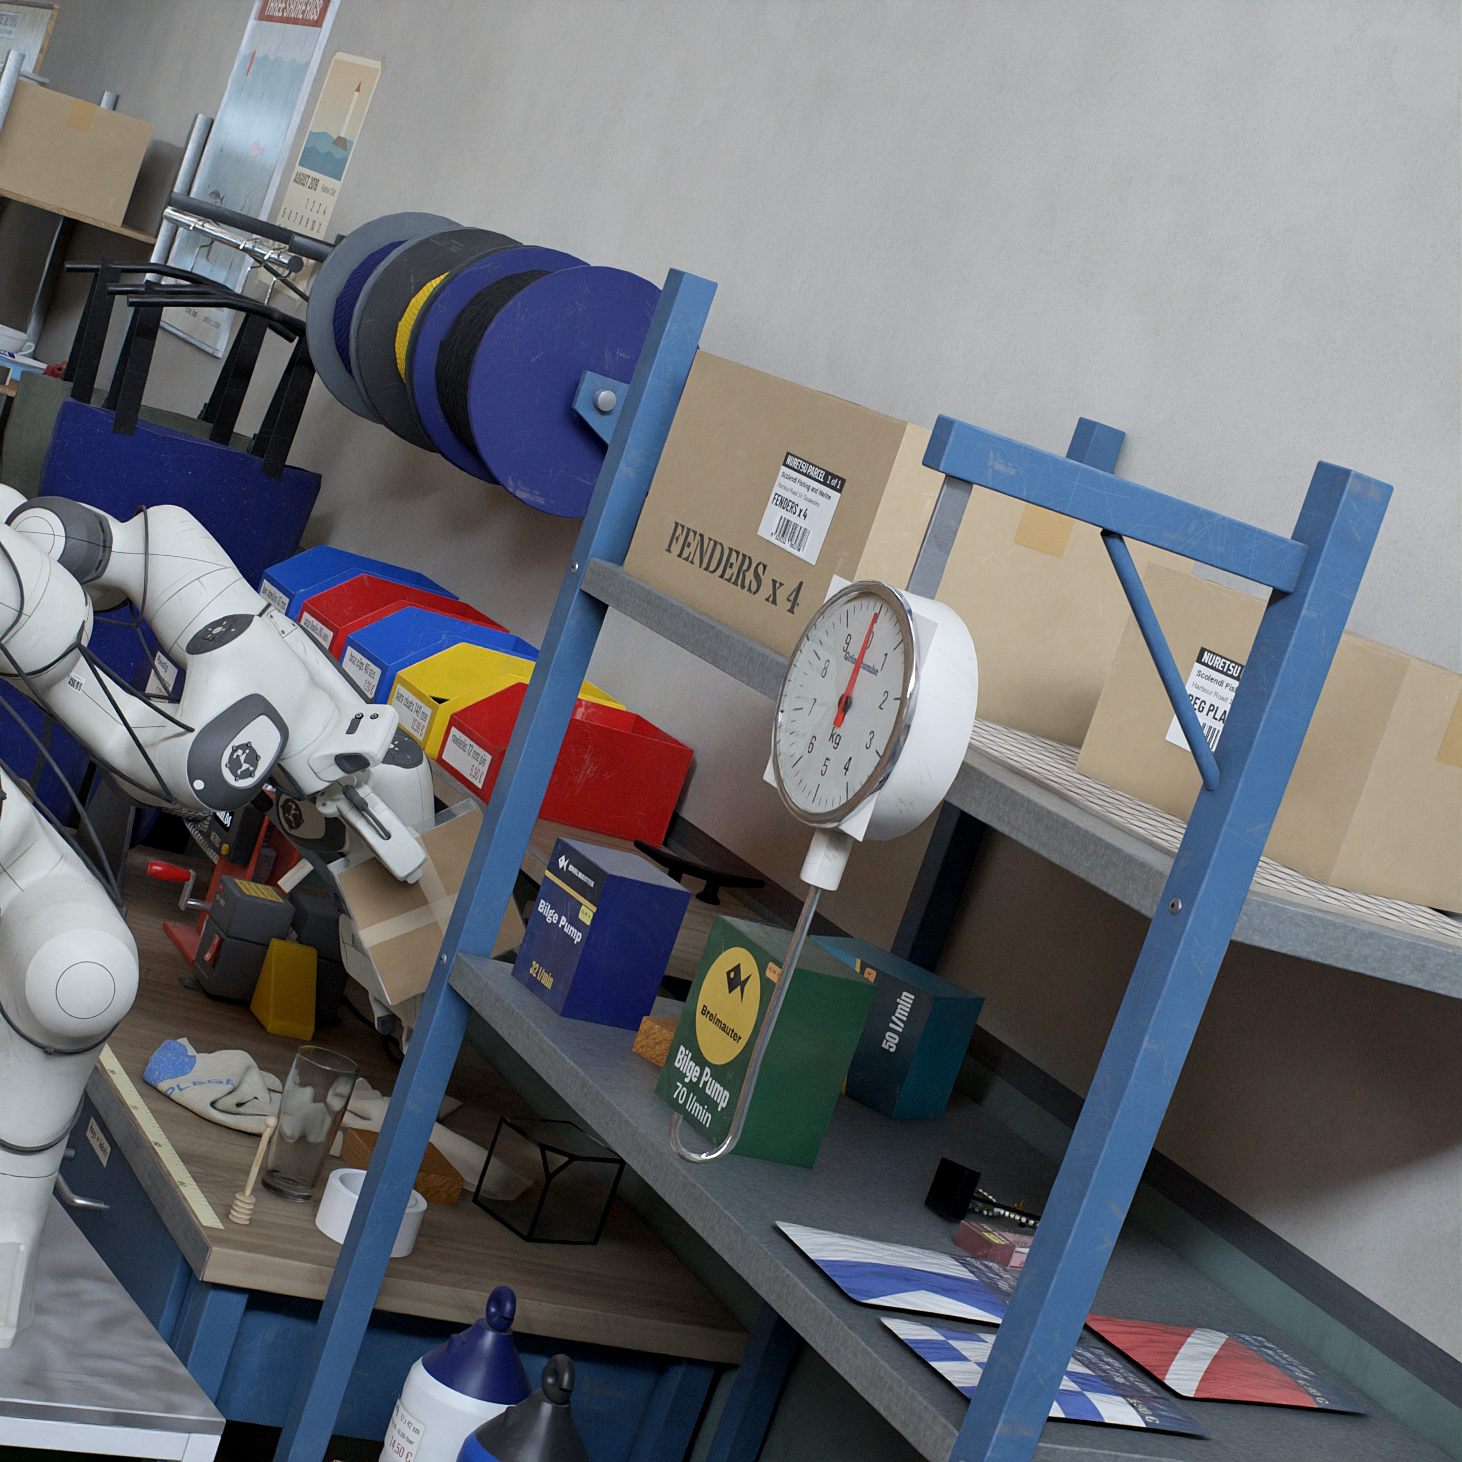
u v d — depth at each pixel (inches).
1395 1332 83.66
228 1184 110.02
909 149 126.55
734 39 145.13
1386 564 92.45
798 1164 87.51
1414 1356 82.72
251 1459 155.55
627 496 98.34
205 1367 104.82
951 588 86.17
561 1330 110.06
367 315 144.10
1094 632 89.01
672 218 146.31
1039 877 105.09
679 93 149.36
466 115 176.22
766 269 135.78
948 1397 70.81
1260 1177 90.63
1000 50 121.70
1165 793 78.76
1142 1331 80.68
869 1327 74.27
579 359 131.34
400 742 112.55
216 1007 133.46
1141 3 112.94
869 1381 72.20
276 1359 107.78
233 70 223.15
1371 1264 85.28
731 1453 110.64
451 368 134.79
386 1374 109.99
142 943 139.83
